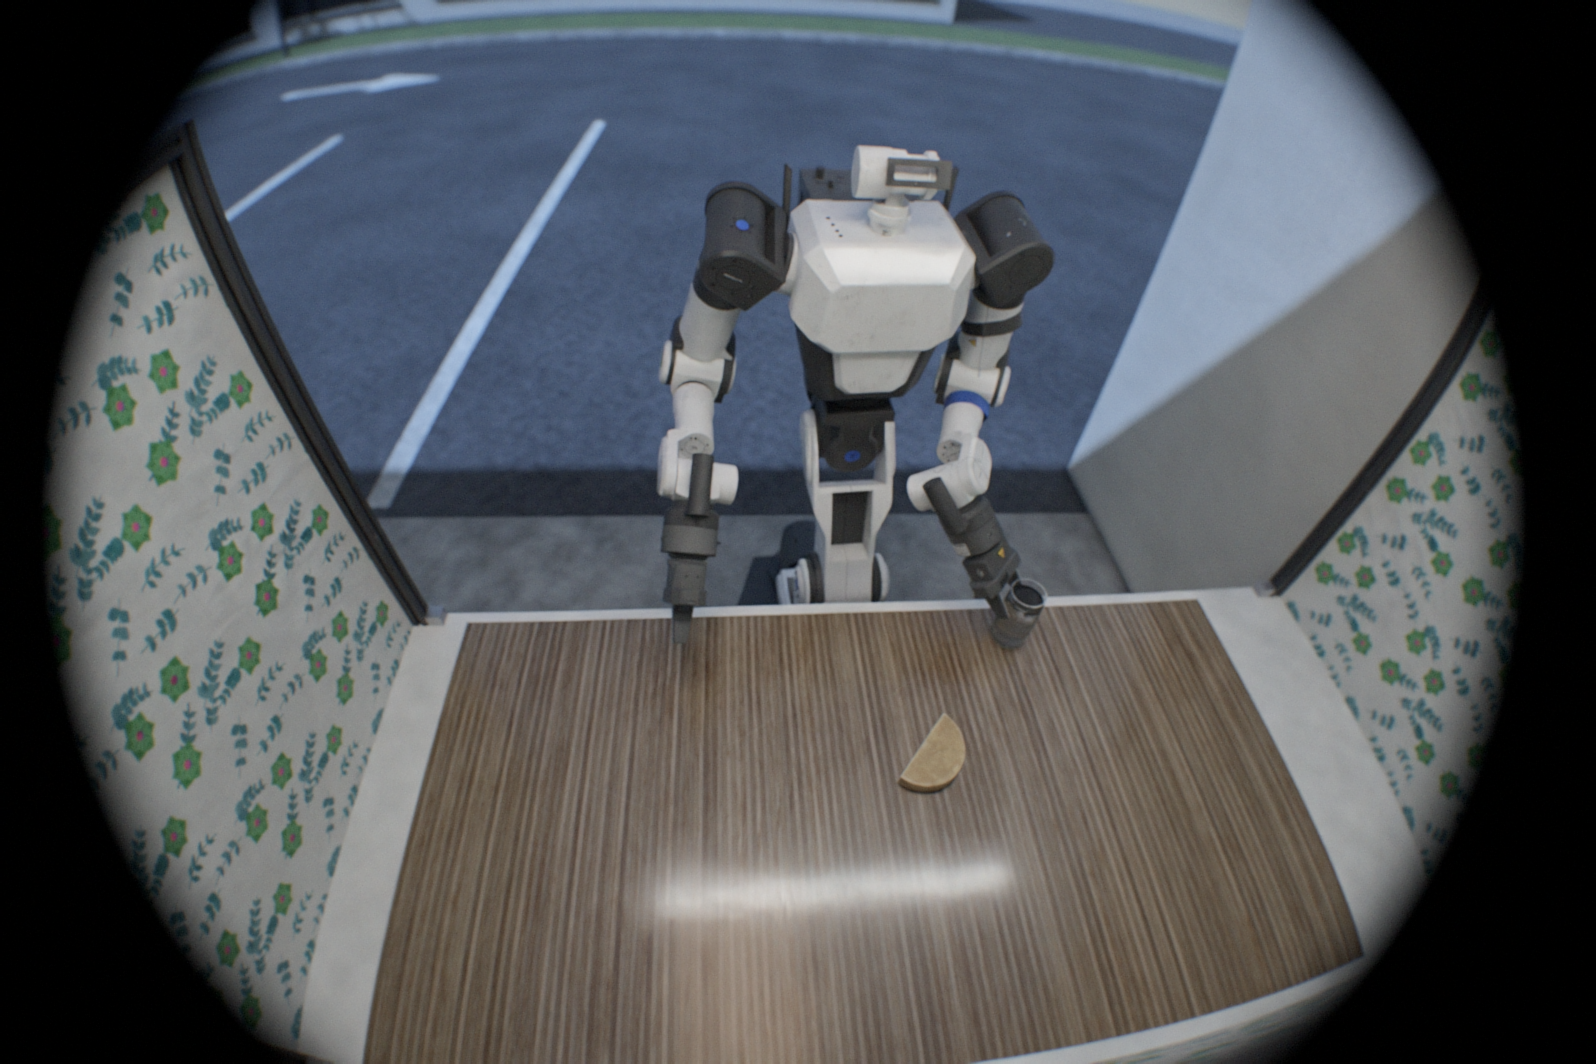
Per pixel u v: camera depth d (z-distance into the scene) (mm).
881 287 896
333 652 900
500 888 860
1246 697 1116
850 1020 770
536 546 2239
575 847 908
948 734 1026
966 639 1189
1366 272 1219
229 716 675
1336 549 1141
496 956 798
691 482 966
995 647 1179
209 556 659
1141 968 811
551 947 812
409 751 992
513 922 830
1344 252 1273
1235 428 1675
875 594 1357
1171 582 1968
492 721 1036
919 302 924
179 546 612
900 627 1202
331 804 865
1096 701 1107
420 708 1045
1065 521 2434
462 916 829
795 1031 759
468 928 819
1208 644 1197
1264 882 886
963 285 931
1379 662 1036
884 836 939
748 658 1142
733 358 1143
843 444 1197
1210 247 1732
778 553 2013
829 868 905
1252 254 1569
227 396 688
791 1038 754
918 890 887
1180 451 1918
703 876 890
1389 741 1000
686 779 988
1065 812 969
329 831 852
